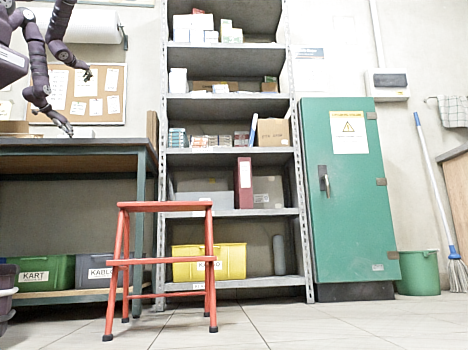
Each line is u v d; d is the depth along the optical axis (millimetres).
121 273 1640
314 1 2714
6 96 2323
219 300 2063
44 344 1092
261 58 2261
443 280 2227
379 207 1860
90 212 2173
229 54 2204
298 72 2541
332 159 1910
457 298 1794
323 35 2641
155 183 2193
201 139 1951
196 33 2160
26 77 2368
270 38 2599
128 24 2534
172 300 2070
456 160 2288
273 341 989
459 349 849
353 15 2708
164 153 1881
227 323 1299
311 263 1844
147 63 2467
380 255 1795
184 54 2187
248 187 1892
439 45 2697
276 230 2233
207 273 1478
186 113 2252
